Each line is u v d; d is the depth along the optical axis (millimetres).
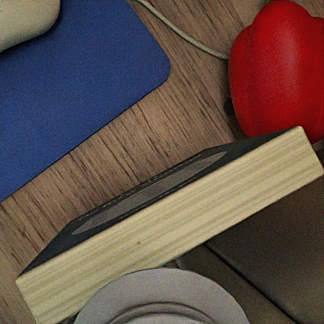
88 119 329
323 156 310
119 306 108
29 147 325
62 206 331
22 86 325
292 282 171
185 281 109
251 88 291
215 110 342
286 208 257
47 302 155
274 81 276
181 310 104
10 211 328
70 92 328
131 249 158
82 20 330
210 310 109
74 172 332
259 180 162
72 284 156
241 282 203
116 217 179
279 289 172
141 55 333
